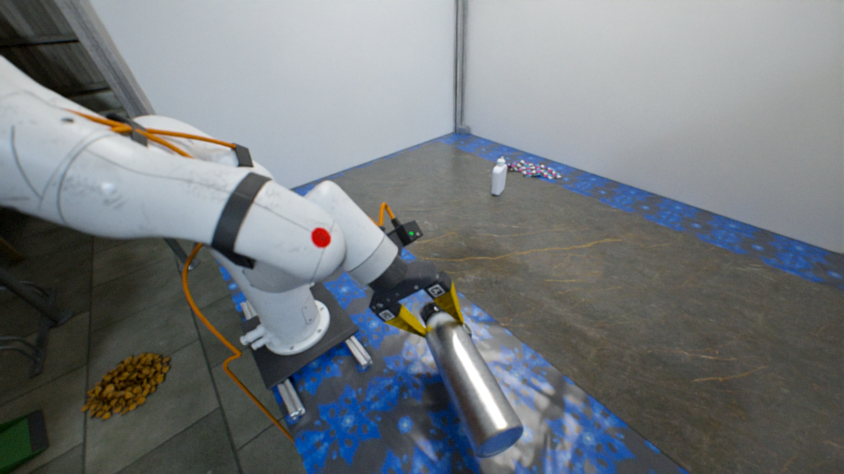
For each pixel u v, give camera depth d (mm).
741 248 762
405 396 512
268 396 1294
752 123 747
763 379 507
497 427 334
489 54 1215
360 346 567
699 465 420
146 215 226
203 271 1935
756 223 823
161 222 227
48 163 206
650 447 440
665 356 546
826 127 665
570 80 1025
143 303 1743
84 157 217
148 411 1266
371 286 414
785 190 755
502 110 1284
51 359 1481
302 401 512
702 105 802
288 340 550
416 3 1098
